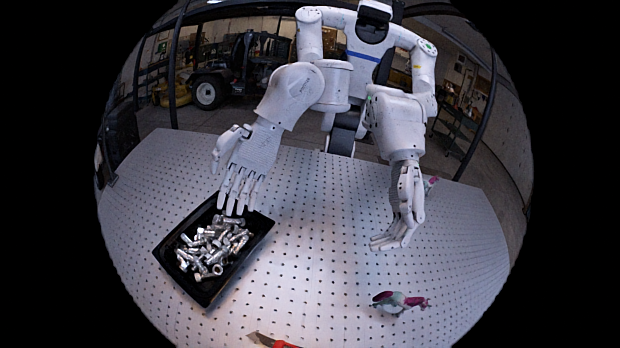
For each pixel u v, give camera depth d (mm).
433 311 293
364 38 594
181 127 2090
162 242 281
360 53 634
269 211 466
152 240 312
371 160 2199
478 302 273
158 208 384
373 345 241
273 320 268
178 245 309
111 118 798
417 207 266
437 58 7102
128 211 334
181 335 170
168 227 355
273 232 421
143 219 341
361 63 663
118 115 826
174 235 306
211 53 7262
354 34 582
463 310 272
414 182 277
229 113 2565
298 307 298
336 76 316
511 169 3423
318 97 309
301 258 384
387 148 305
